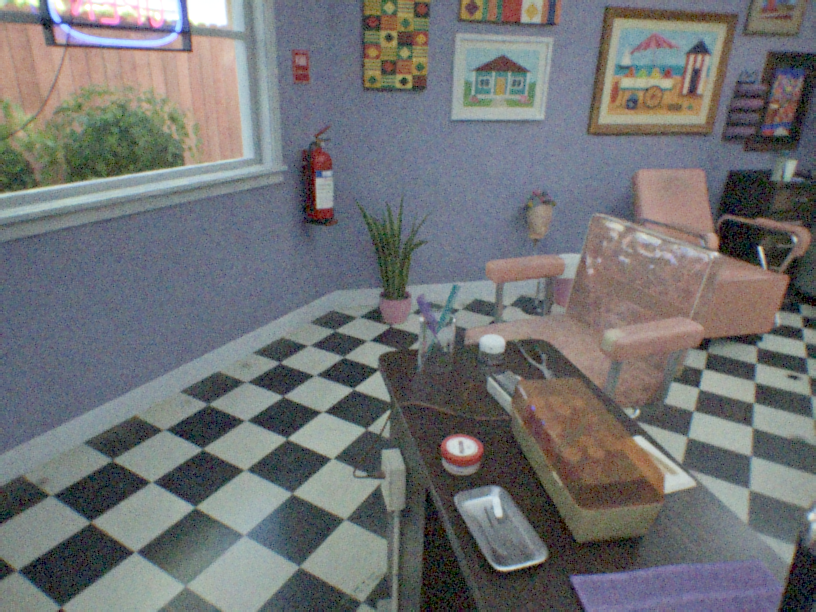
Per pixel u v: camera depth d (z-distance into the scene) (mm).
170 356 2591
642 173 3453
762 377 2909
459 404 1236
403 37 3089
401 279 3295
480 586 802
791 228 3016
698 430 2462
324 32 2988
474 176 3525
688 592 788
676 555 861
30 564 1730
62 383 2175
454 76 3244
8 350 1979
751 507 2029
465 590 1329
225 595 1644
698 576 812
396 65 3136
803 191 3426
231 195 2689
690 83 3619
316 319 3451
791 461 2277
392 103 3242
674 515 939
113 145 3930
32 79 4369
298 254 3206
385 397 2652
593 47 3390
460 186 3529
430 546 1247
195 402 2576
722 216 3489
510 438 1126
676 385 2814
